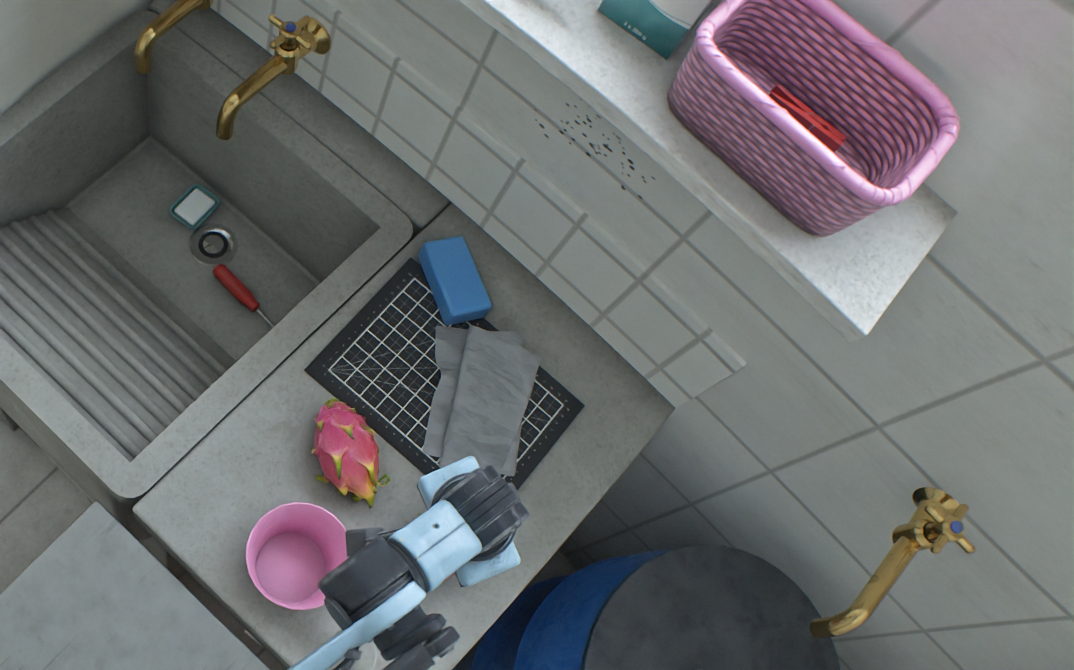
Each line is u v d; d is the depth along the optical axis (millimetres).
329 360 1121
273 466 1096
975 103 577
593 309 1108
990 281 659
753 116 583
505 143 1013
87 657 1085
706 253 893
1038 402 698
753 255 843
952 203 639
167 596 1101
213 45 1218
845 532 1022
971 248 653
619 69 659
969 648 977
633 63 661
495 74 938
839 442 928
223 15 1224
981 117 580
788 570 1174
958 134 600
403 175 1179
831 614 1160
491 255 1157
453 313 1097
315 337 1130
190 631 1092
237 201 1424
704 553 1070
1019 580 848
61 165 1338
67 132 1279
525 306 1143
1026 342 670
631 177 899
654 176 873
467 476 597
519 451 1101
